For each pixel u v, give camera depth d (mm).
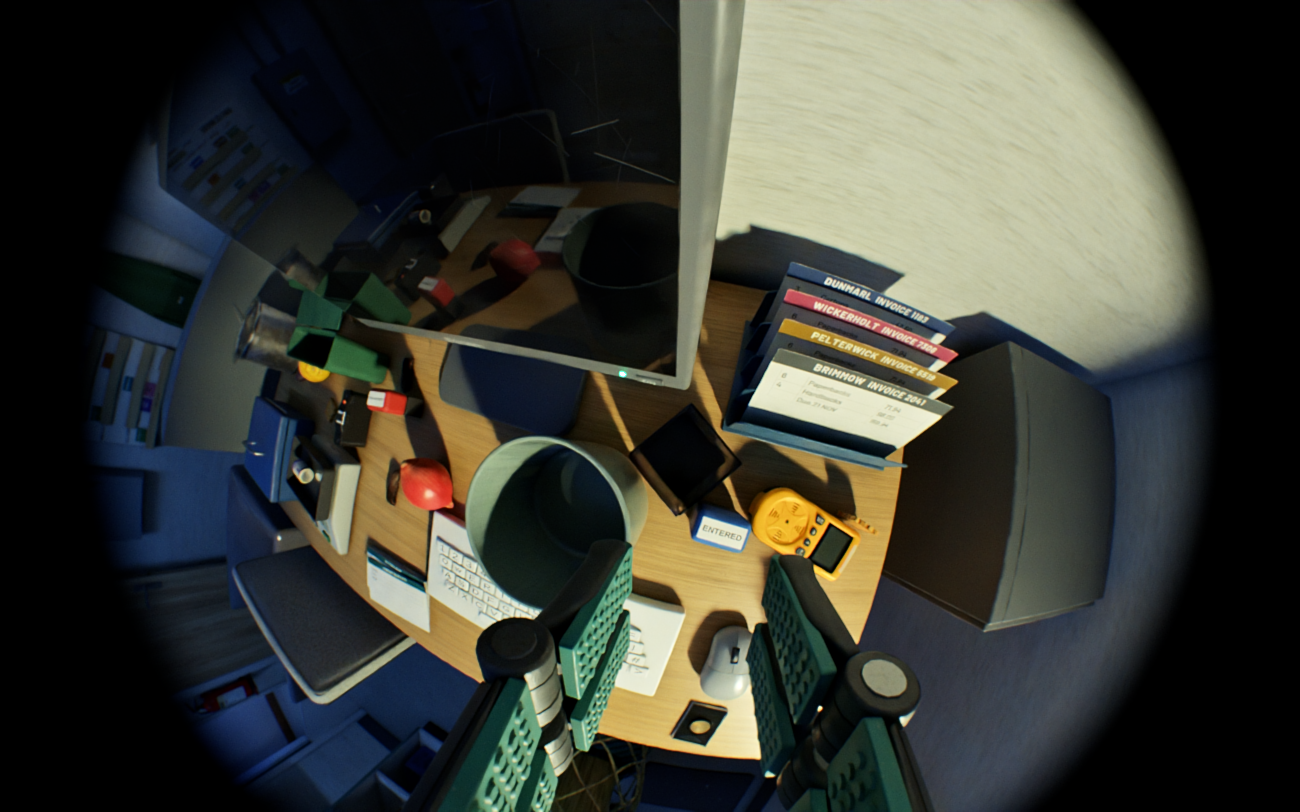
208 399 278
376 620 338
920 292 274
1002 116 71
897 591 639
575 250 109
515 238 106
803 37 94
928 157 130
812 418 279
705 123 51
